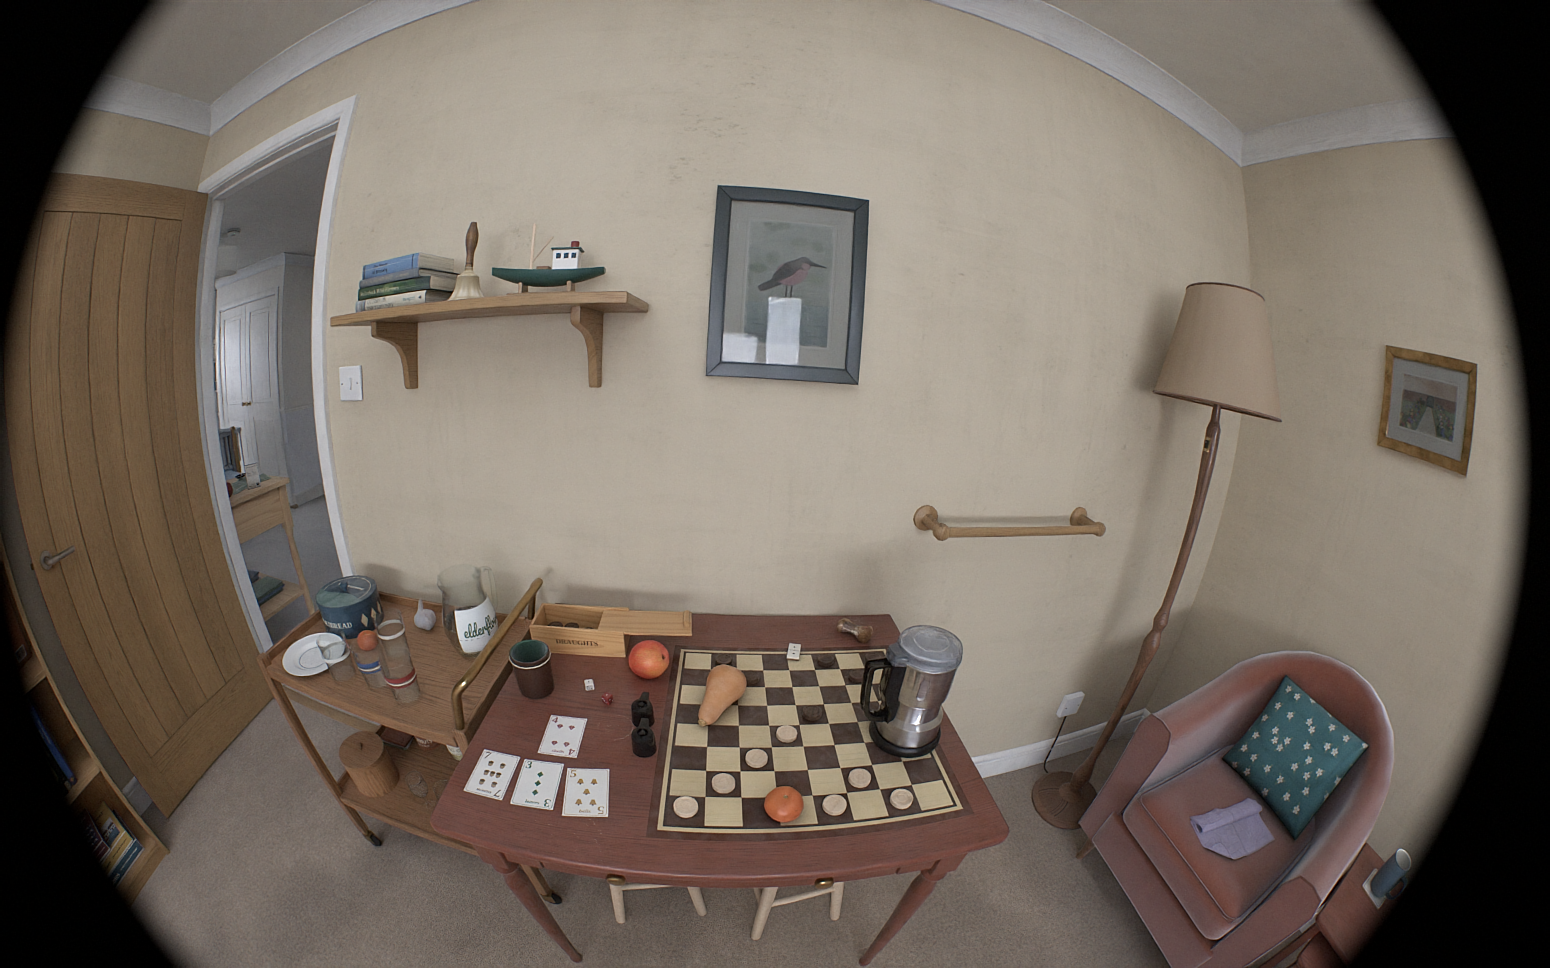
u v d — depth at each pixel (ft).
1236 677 2.369
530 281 2.344
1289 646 2.335
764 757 1.992
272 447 9.025
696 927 2.519
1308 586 2.245
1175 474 3.398
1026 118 2.548
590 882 2.797
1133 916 1.885
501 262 2.644
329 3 1.271
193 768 1.558
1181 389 2.440
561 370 2.866
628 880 1.523
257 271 7.538
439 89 2.197
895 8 2.276
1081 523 3.304
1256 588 2.950
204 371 2.588
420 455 2.924
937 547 3.357
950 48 2.383
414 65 2.079
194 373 2.393
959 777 1.839
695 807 1.658
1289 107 1.362
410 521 3.044
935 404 3.081
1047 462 3.251
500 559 3.167
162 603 1.824
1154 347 3.066
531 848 1.313
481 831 1.317
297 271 8.330
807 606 3.405
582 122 2.434
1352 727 1.113
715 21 2.276
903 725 2.018
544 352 2.826
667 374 2.924
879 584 3.399
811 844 1.516
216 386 8.742
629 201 2.619
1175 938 1.177
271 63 1.477
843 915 2.668
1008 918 2.359
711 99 2.461
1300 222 2.003
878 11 2.286
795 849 1.491
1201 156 2.574
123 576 1.304
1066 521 3.400
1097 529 3.069
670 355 2.895
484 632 2.595
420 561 3.132
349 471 2.899
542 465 3.014
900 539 3.316
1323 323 2.028
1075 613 3.669
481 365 2.808
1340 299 1.746
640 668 2.449
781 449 3.093
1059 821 3.249
